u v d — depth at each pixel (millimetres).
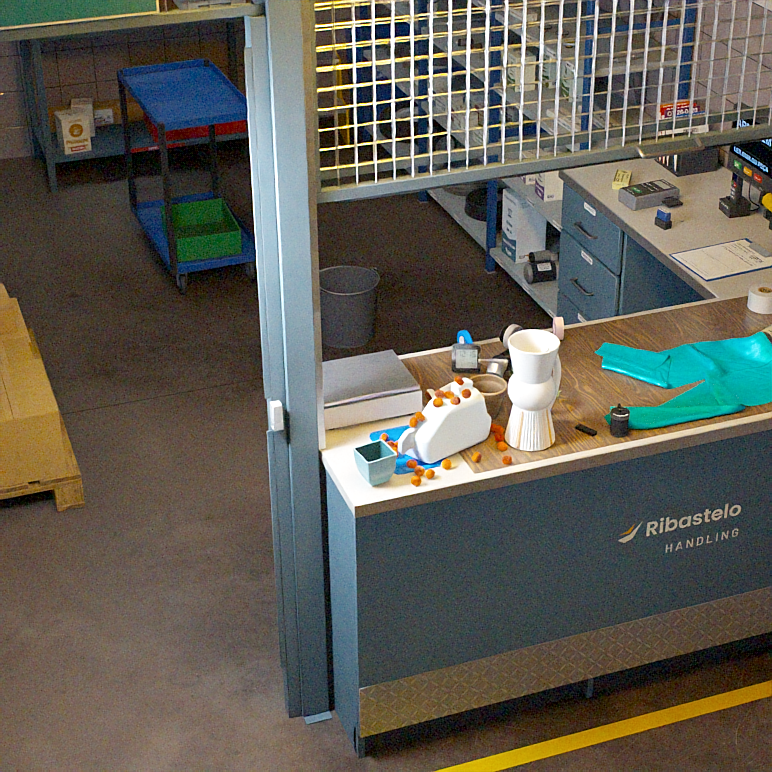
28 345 5883
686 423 4218
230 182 8164
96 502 5528
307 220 3757
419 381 4430
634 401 4324
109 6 3362
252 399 6164
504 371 4479
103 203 7925
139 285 7080
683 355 4553
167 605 5004
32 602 5022
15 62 8252
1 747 4432
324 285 6627
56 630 4895
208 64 7291
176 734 4475
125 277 7155
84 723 4518
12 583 5112
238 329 6693
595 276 5744
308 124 3651
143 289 7044
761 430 4256
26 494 5576
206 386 6258
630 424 4176
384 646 4189
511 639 4346
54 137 8249
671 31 6075
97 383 6285
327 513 4211
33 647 4823
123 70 7166
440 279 7118
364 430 4198
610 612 4434
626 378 4439
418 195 7916
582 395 4355
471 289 7025
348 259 7314
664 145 4050
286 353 3915
